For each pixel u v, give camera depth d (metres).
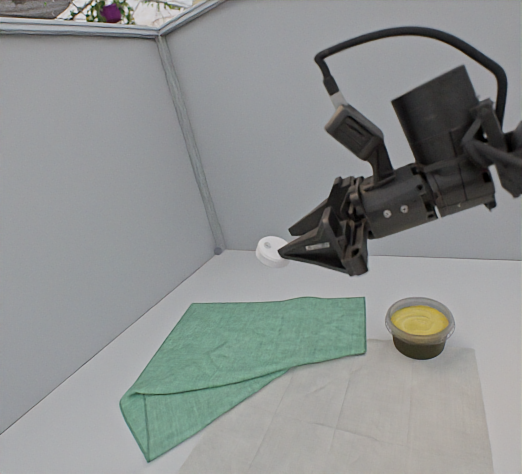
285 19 0.580
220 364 0.509
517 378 0.344
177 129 0.815
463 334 0.432
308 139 0.675
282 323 0.568
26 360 0.503
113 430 0.429
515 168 0.175
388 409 0.360
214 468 0.346
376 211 0.261
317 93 0.618
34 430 0.456
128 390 0.488
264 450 0.353
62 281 0.563
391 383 0.394
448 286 0.540
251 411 0.412
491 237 0.558
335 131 0.247
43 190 0.532
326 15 0.540
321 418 0.375
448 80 0.202
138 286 0.716
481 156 0.194
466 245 0.590
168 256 0.796
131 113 0.690
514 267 0.532
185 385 0.470
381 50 0.521
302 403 0.404
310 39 0.575
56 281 0.553
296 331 0.538
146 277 0.736
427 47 0.481
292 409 0.399
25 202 0.506
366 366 0.432
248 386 0.446
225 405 0.420
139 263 0.719
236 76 0.694
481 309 0.465
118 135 0.664
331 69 0.581
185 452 0.374
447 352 0.411
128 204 0.692
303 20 0.564
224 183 0.858
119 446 0.401
